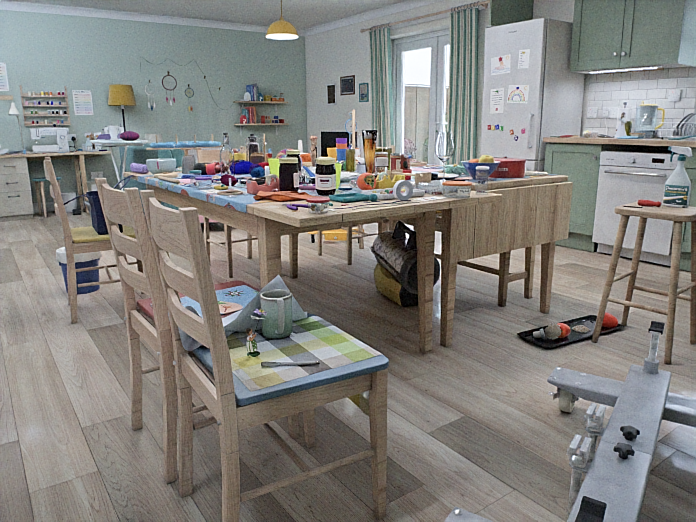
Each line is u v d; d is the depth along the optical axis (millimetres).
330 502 1467
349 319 2868
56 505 1447
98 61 6651
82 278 3295
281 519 1402
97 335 2657
